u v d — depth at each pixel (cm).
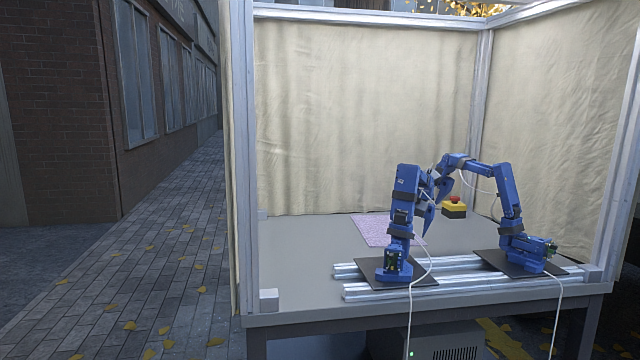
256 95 125.5
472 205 146.2
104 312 195.8
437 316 83.0
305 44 124.8
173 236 305.9
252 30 61.0
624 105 82.4
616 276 90.0
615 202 85.0
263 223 127.6
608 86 91.4
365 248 107.3
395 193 85.5
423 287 80.8
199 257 266.0
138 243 289.9
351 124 134.6
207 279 233.6
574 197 101.1
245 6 59.9
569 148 102.0
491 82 134.9
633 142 81.1
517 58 121.6
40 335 176.2
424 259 93.5
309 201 138.1
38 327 182.3
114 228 322.4
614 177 85.4
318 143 132.8
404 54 132.2
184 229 322.9
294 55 125.0
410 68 133.5
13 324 184.4
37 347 167.8
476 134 140.4
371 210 144.8
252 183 66.9
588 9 95.8
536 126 114.3
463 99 140.5
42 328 181.5
